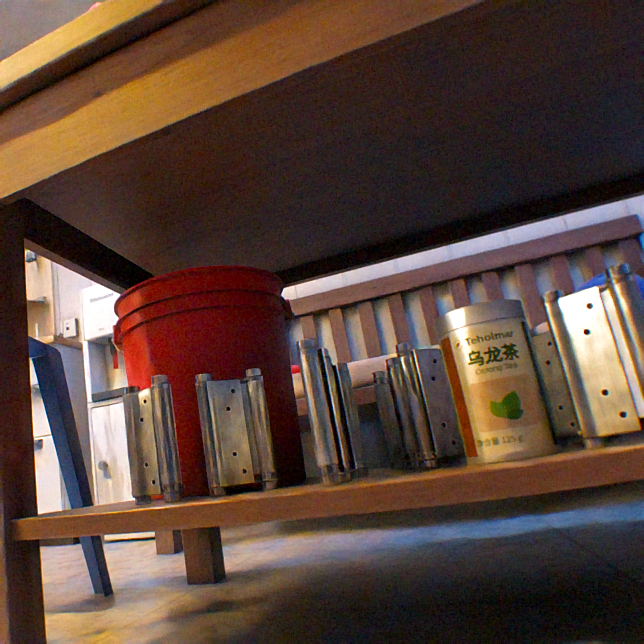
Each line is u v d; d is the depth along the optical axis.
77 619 0.759
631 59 0.481
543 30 0.441
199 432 0.618
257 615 0.668
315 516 0.390
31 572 0.530
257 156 0.603
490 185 0.721
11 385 0.567
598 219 1.640
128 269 0.944
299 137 0.575
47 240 0.740
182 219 0.731
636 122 0.590
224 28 0.505
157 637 0.623
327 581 0.811
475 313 0.432
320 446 0.440
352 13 0.445
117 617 0.747
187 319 0.649
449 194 0.737
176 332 0.651
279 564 1.021
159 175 0.620
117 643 0.616
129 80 0.549
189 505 0.438
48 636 0.679
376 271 1.957
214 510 0.427
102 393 1.947
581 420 0.375
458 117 0.562
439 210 0.785
